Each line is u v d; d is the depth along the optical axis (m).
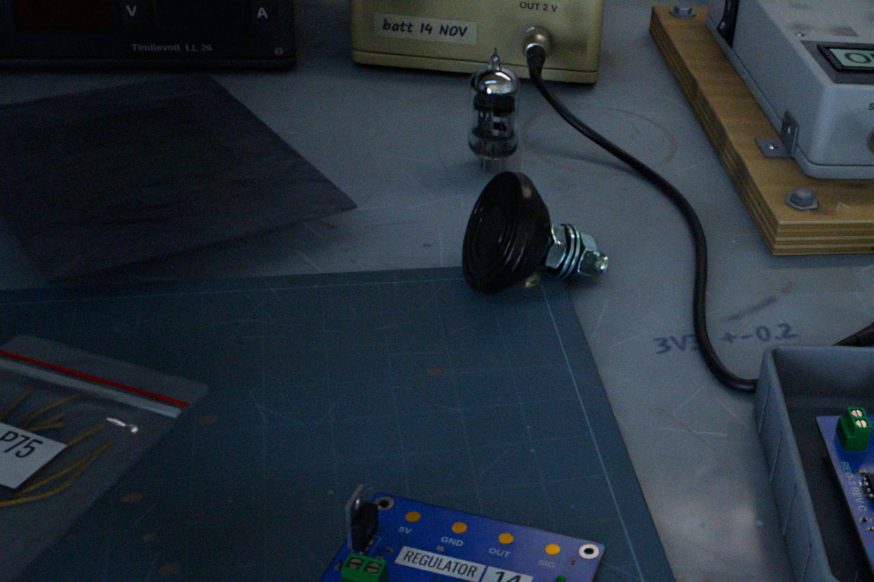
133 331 0.377
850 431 0.369
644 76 0.626
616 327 0.429
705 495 0.363
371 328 0.400
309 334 0.391
